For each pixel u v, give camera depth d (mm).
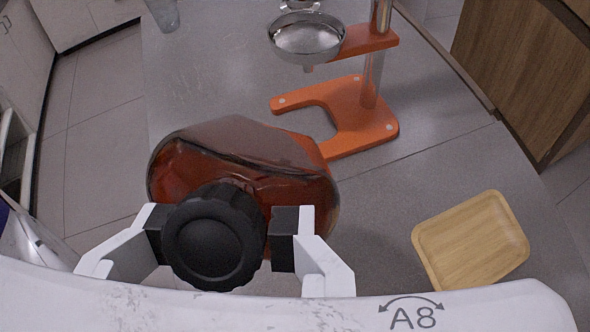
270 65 743
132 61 2214
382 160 599
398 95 676
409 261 501
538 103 1328
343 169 595
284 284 499
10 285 71
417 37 776
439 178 572
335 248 523
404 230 529
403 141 617
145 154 1771
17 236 282
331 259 94
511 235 491
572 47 983
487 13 1424
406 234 525
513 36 1321
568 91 1104
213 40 811
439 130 625
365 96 612
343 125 621
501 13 1328
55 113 2033
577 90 1046
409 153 603
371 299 72
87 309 69
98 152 1808
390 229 532
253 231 97
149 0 2288
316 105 673
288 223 110
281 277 505
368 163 598
